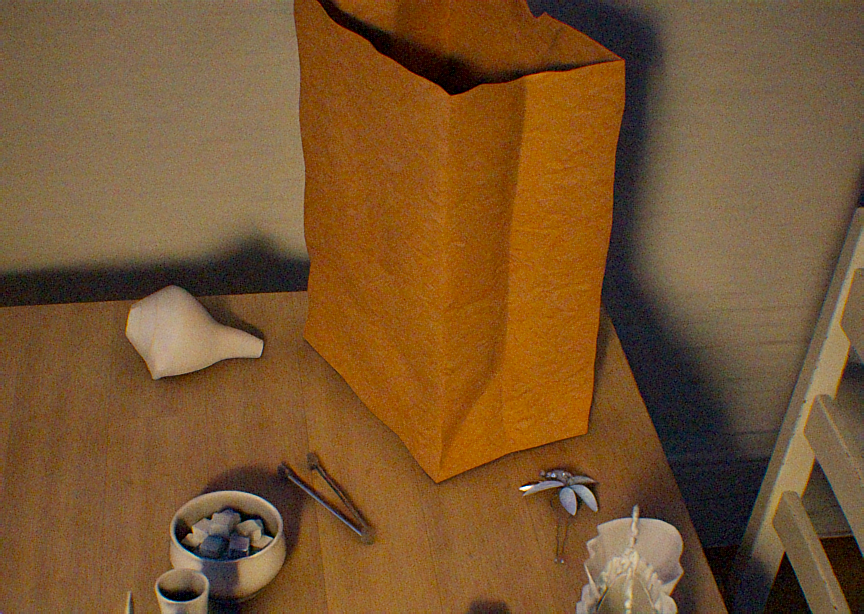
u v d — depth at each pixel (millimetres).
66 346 1551
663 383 2321
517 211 1295
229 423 1453
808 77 2071
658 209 2158
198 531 1252
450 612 1256
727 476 2404
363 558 1306
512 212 1295
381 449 1425
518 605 1263
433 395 1359
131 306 1502
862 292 1472
